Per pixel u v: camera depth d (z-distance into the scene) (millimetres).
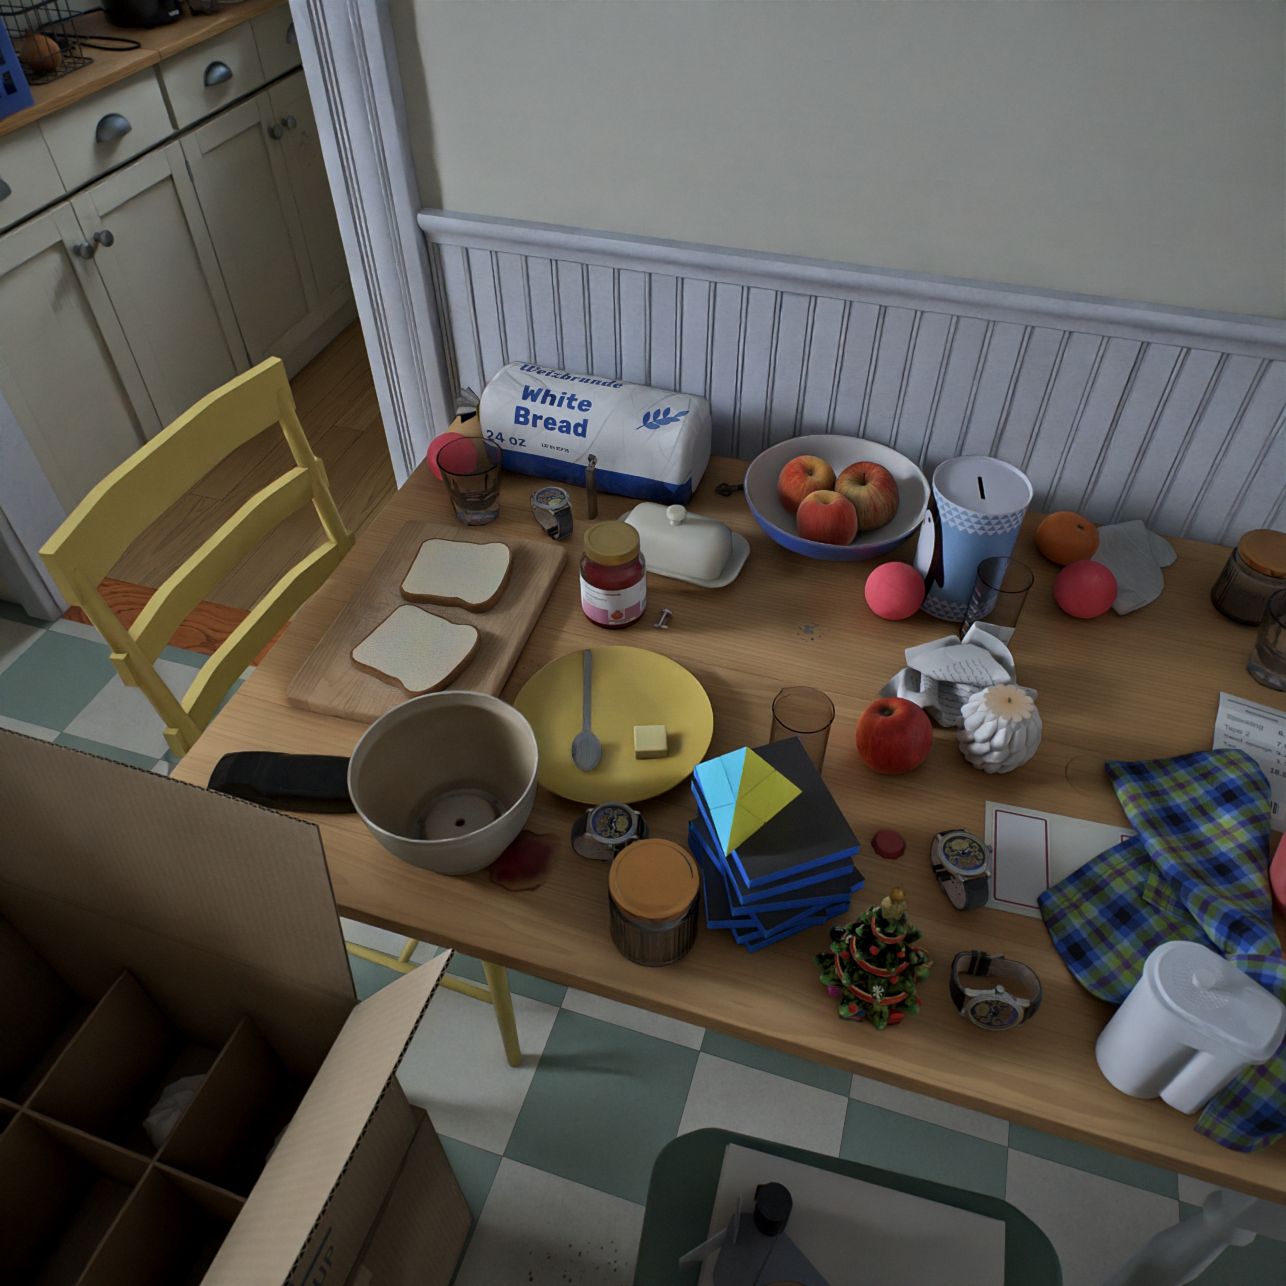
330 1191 592
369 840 923
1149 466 1197
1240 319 1048
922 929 857
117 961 1005
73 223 2060
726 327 1241
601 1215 1374
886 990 753
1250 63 907
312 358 2986
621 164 1146
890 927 722
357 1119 636
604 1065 1517
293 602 1347
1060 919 853
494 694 1028
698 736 988
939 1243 934
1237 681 1055
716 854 849
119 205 2172
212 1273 700
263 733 1013
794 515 1225
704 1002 813
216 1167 976
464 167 1207
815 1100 1479
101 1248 830
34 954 1078
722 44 1029
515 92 1127
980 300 1107
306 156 2743
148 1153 1050
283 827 739
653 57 1058
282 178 2654
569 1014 1573
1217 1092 706
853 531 1141
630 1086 1495
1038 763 981
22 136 1909
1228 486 1184
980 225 1073
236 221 2533
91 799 807
